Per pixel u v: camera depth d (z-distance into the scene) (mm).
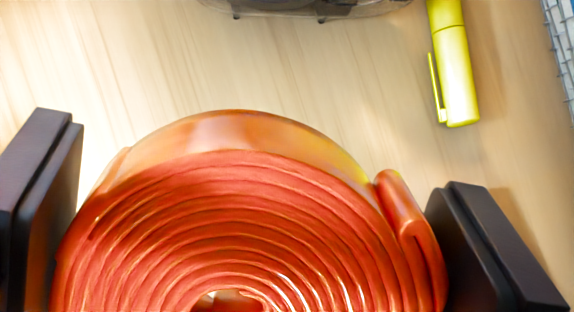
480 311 98
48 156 106
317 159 105
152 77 376
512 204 390
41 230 98
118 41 375
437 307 108
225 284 108
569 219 392
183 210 104
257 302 114
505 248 102
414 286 107
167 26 376
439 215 119
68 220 121
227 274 108
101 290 110
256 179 102
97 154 375
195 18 377
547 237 392
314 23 381
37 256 98
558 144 391
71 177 117
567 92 390
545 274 97
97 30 374
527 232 391
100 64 374
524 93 390
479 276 100
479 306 98
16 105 372
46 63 372
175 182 103
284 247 106
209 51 378
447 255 113
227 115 118
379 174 124
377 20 384
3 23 371
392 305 108
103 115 375
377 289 107
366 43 383
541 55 390
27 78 372
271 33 380
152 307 110
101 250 107
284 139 108
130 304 111
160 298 110
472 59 387
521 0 389
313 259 106
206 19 378
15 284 93
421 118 386
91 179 375
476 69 388
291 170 101
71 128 117
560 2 367
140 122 376
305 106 382
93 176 375
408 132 386
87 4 373
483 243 106
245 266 107
